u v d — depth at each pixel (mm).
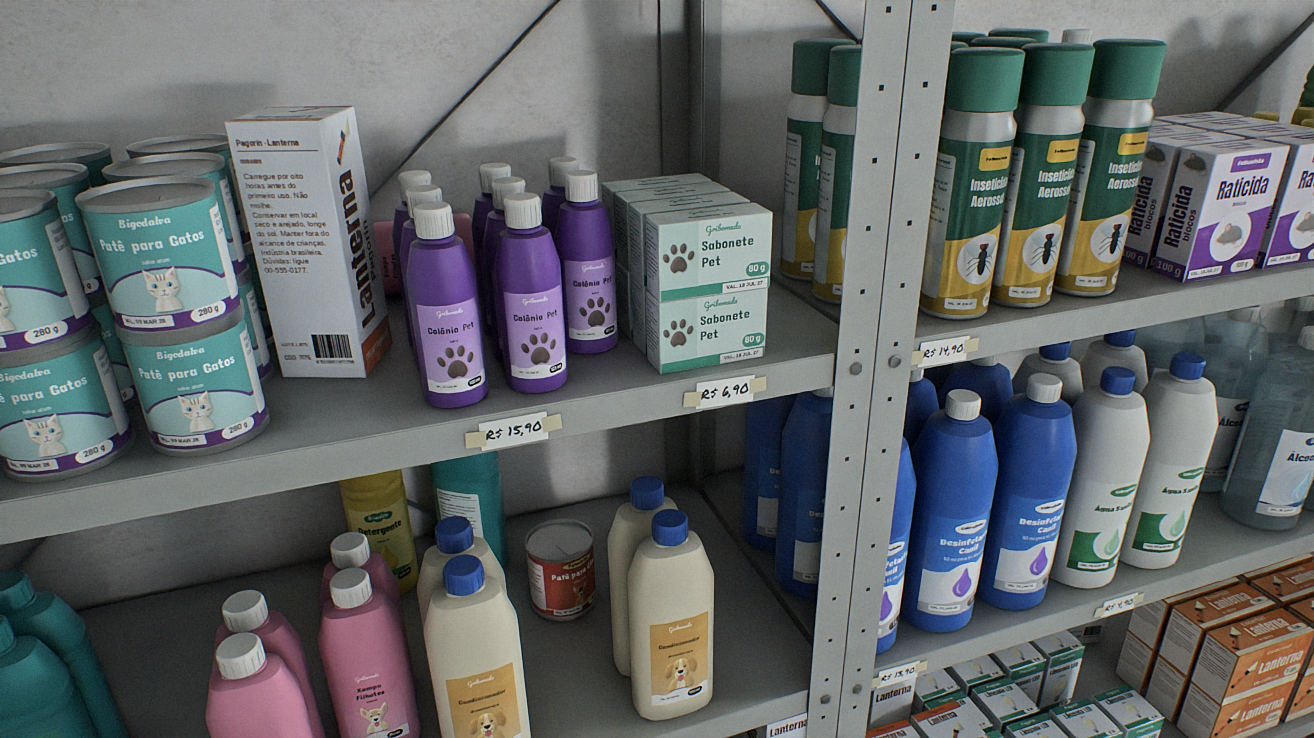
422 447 593
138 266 501
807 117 763
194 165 596
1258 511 1046
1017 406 866
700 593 758
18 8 734
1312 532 1051
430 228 560
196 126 815
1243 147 780
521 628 923
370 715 753
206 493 554
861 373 696
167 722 817
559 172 681
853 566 788
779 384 677
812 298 791
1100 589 964
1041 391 849
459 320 581
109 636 923
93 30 758
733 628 918
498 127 910
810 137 769
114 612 957
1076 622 951
